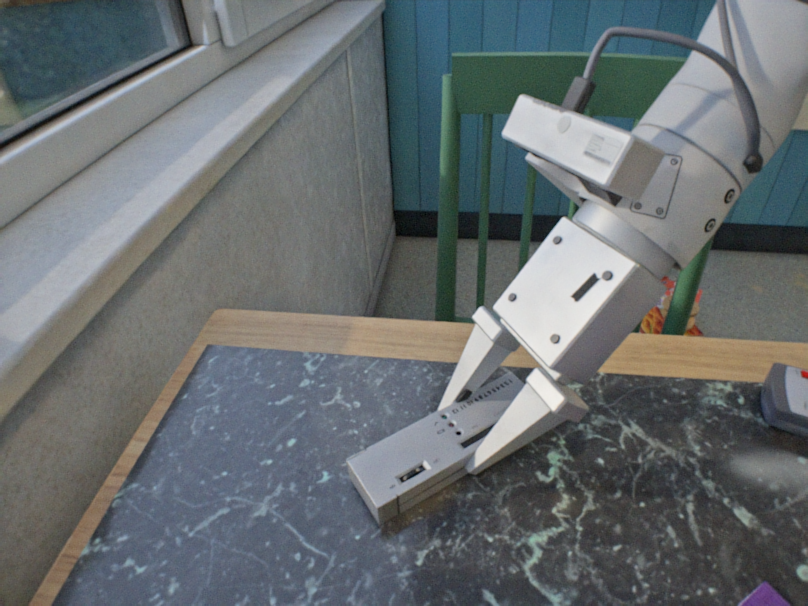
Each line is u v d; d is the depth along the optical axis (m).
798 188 1.638
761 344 0.416
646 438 0.350
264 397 0.395
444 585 0.281
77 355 0.405
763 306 1.568
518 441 0.307
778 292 1.618
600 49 0.246
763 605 0.258
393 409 0.381
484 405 0.352
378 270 1.679
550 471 0.334
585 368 0.299
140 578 0.289
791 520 0.297
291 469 0.344
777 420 0.343
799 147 1.556
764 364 0.399
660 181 0.261
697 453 0.338
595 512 0.310
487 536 0.302
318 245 1.032
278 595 0.280
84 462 0.417
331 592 0.280
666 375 0.395
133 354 0.476
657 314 1.427
